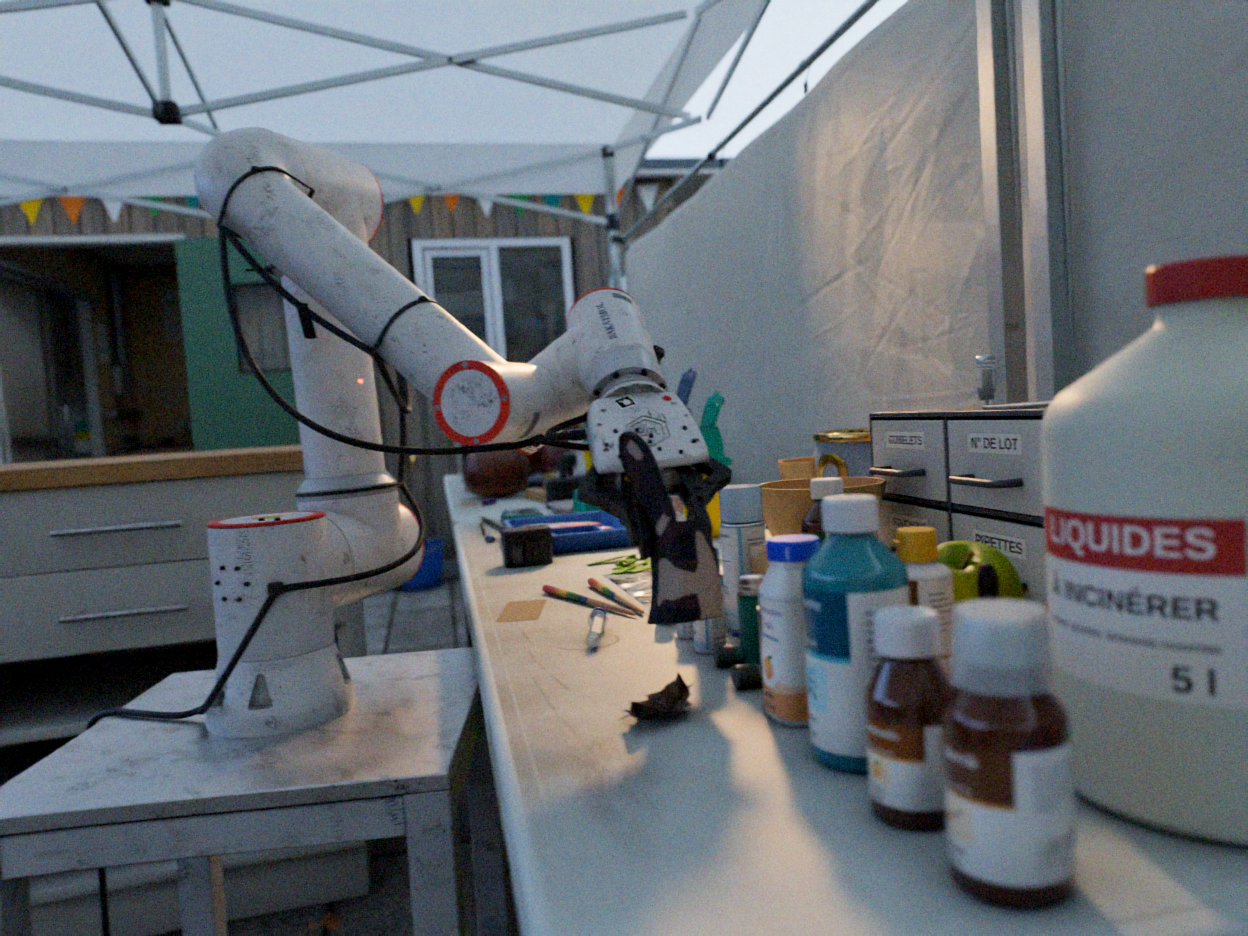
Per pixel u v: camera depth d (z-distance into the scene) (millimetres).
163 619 1798
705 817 526
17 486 1716
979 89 1428
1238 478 442
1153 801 475
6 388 5591
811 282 2249
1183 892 421
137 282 7903
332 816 813
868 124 1916
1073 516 503
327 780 818
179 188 3885
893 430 1127
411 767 835
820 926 412
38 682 2120
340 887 1949
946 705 436
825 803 535
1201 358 472
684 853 486
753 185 2585
